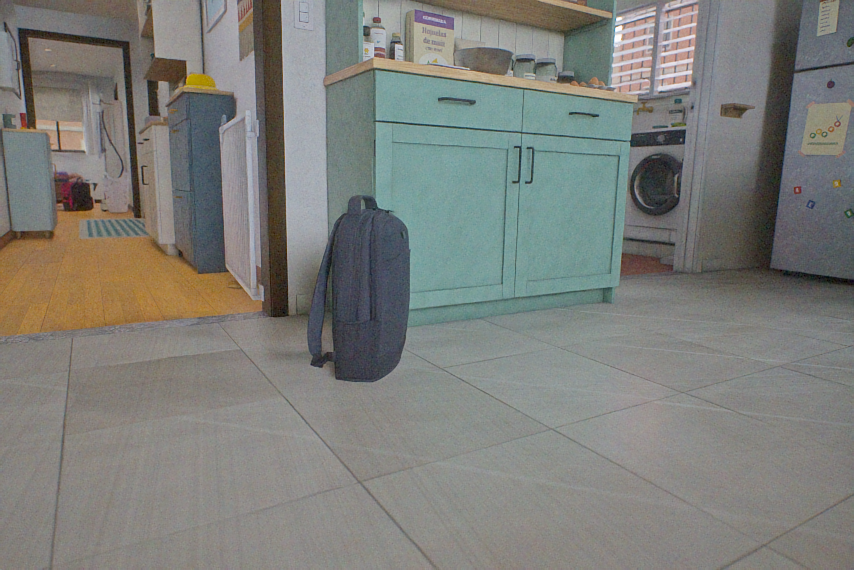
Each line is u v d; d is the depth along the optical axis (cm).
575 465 105.7
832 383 153.5
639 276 330.4
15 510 88.0
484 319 218.2
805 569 77.9
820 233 320.3
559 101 214.8
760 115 358.9
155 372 151.8
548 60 248.9
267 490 95.2
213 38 344.9
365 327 143.3
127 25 683.8
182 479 98.1
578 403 136.0
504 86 202.5
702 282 314.1
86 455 105.8
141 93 702.8
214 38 342.4
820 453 112.4
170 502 91.1
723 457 109.9
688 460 108.5
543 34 257.6
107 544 80.3
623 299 262.2
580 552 80.6
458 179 197.9
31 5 628.5
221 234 312.1
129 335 186.7
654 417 128.4
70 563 76.2
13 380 143.8
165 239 378.2
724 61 331.6
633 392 144.0
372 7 214.2
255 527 84.9
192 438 113.6
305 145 211.7
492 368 160.4
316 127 212.7
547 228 223.0
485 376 153.7
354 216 144.7
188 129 295.4
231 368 156.5
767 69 355.0
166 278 293.5
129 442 111.3
